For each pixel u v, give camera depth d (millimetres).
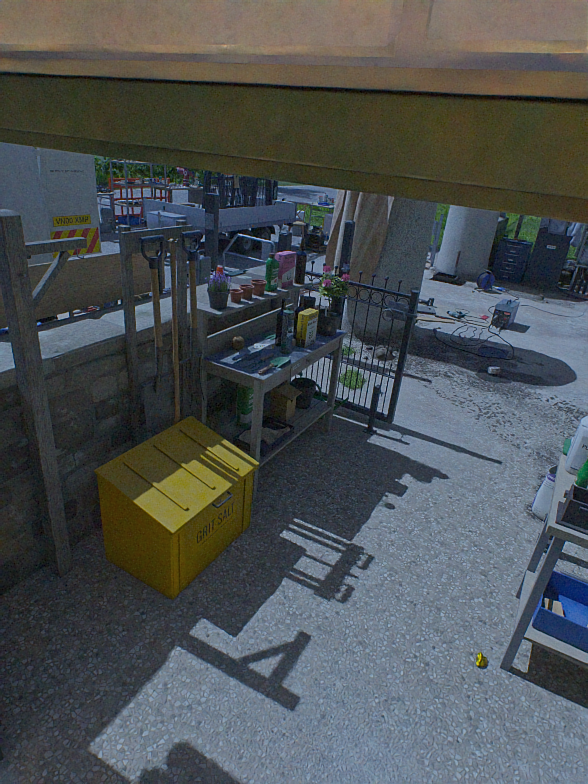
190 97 372
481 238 9400
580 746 1980
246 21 253
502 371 5554
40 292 1946
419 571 2740
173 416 3053
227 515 2646
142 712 1940
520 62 207
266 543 2822
